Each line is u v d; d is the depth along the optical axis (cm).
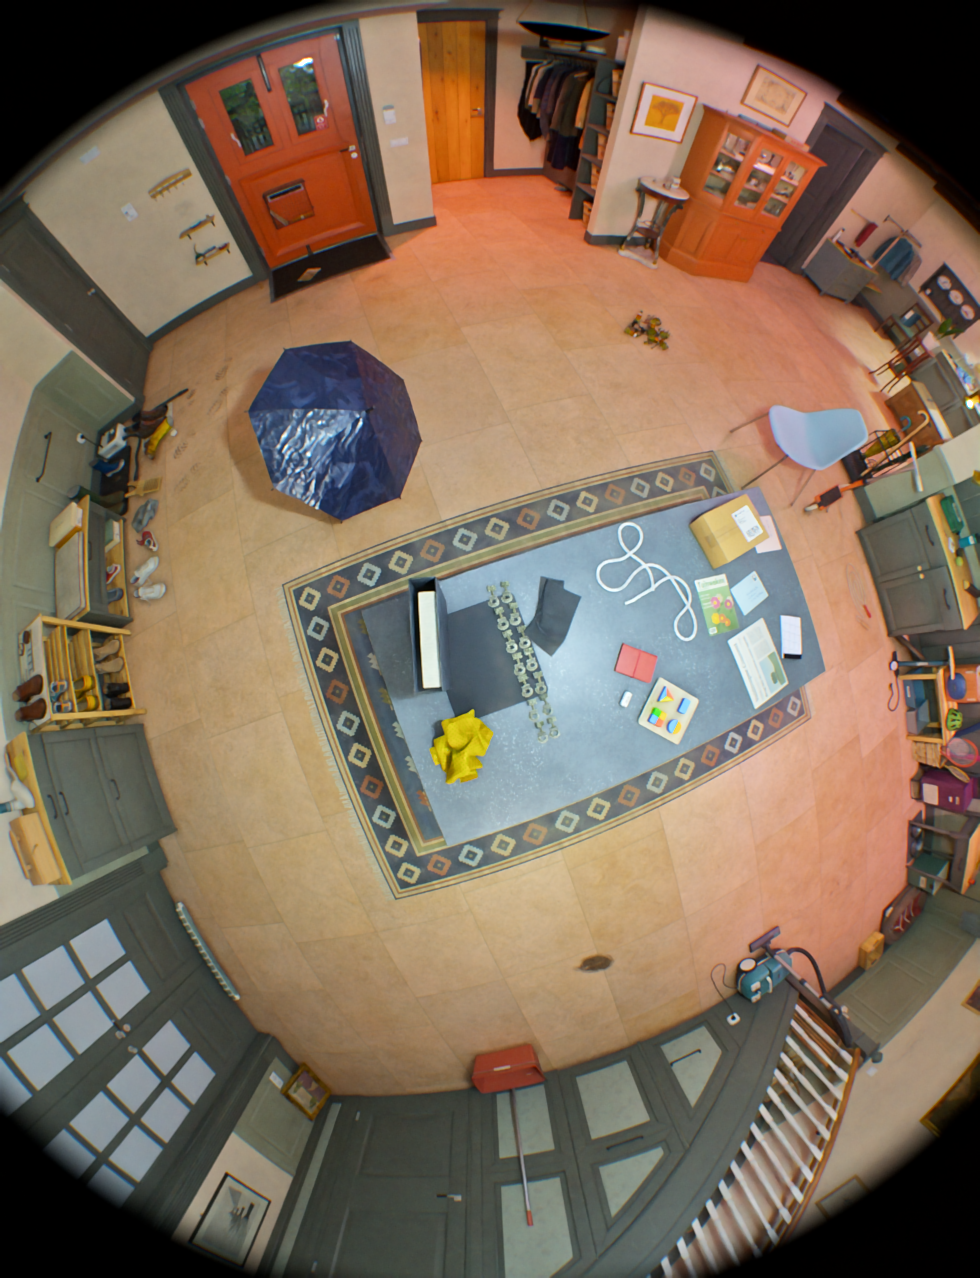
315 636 204.2
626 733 125.0
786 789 199.6
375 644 126.6
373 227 227.0
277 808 197.3
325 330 222.0
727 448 216.3
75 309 110.8
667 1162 72.1
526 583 128.4
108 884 135.3
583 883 195.6
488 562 207.8
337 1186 77.9
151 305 184.6
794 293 238.8
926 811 194.2
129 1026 92.1
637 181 156.0
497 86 110.3
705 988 187.9
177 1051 109.0
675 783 199.6
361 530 209.3
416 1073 181.0
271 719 201.2
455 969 190.4
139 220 97.2
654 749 124.6
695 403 218.8
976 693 130.2
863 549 212.1
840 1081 86.0
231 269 199.5
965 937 103.5
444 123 158.1
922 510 142.6
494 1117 146.1
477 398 216.5
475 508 210.6
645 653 125.4
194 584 206.6
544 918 193.7
